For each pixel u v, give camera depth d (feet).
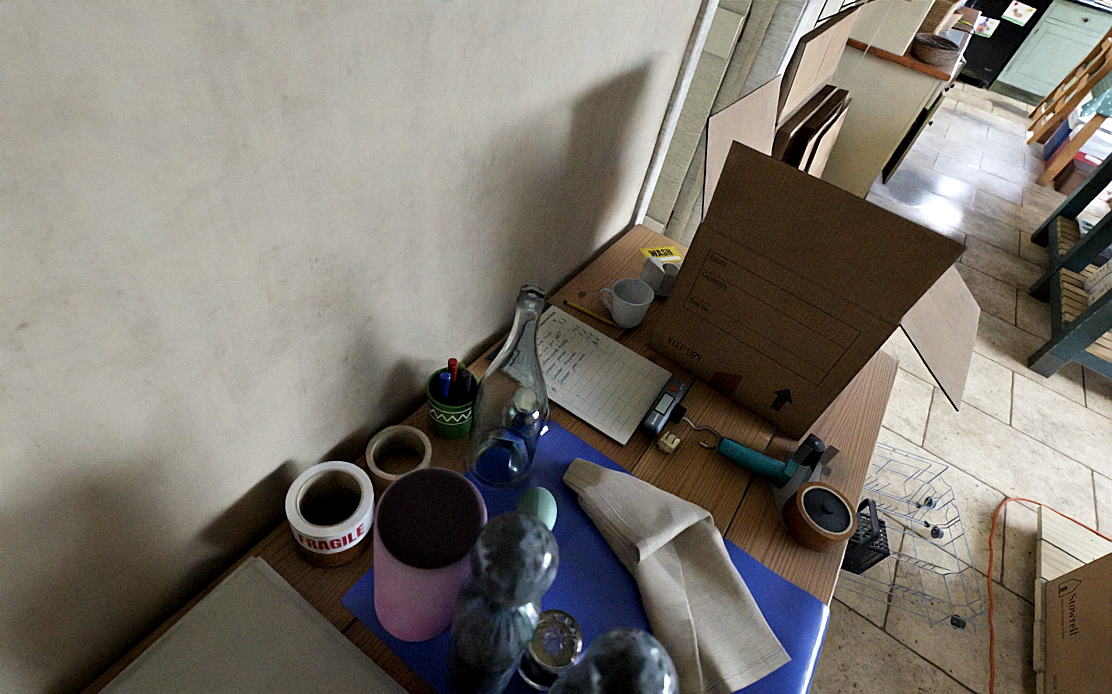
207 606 2.145
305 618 2.174
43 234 1.220
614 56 2.982
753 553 2.816
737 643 2.467
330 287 2.075
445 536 1.594
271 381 2.075
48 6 1.035
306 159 1.689
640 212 4.684
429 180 2.230
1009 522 6.454
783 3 6.018
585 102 2.981
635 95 3.481
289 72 1.498
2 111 1.059
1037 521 6.225
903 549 5.957
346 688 2.041
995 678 5.170
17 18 1.010
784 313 2.998
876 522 5.116
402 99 1.885
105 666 2.136
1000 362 8.551
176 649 2.034
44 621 1.778
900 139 9.262
